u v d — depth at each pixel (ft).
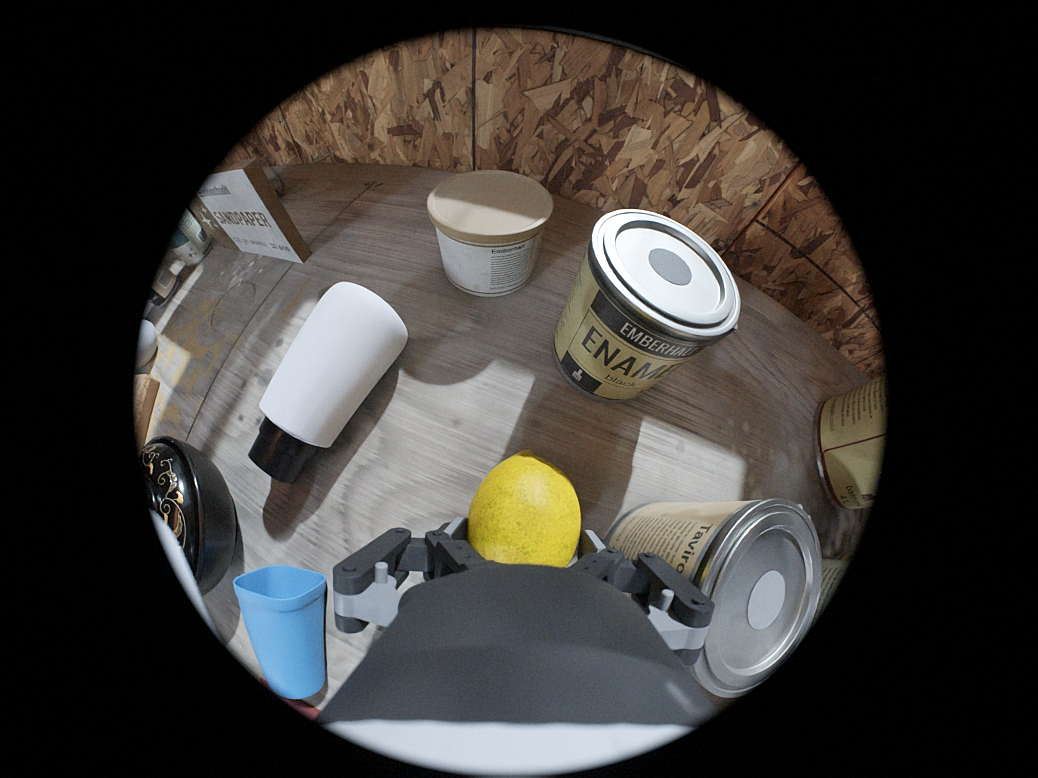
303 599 0.451
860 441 0.603
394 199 1.076
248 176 0.509
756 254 0.971
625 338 0.527
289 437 0.536
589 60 0.558
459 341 0.848
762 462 0.794
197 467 0.462
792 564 0.322
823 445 0.782
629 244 0.514
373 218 1.024
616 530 0.664
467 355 0.834
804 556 0.324
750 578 0.315
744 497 0.749
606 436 0.785
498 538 0.477
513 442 0.760
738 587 0.311
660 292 0.476
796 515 0.345
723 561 0.318
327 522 0.645
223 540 0.467
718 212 0.904
